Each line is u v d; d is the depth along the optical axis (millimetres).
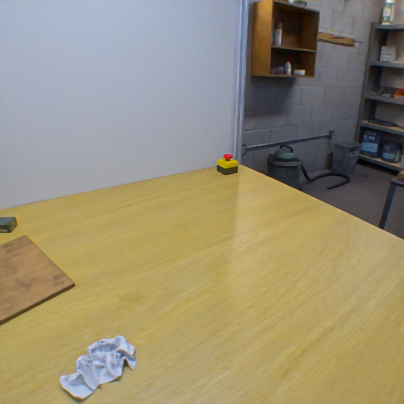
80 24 916
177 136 1269
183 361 489
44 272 675
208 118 1316
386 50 3394
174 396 428
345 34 3096
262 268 732
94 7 917
